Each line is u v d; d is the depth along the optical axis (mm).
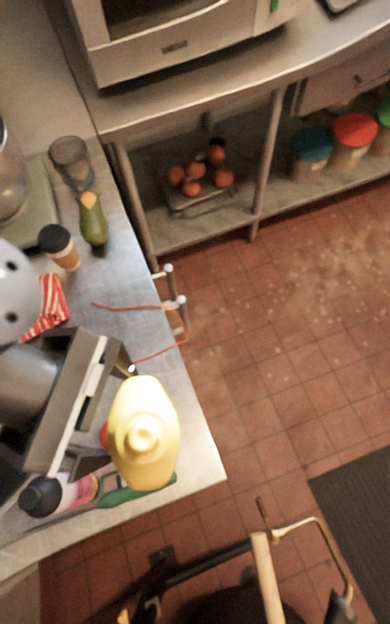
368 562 1332
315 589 1315
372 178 1714
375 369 1586
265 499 1421
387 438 1481
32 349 253
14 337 167
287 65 1015
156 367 715
